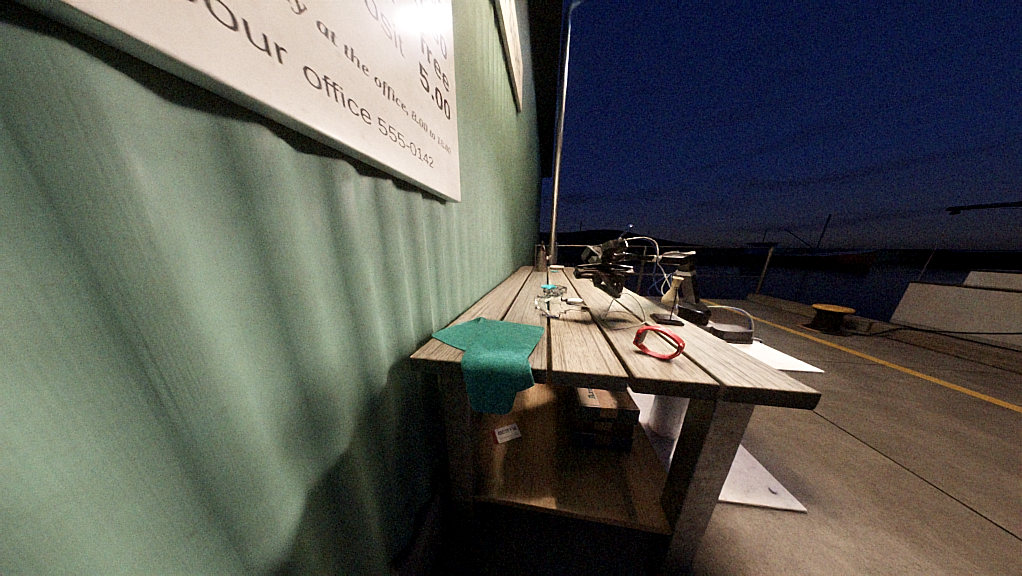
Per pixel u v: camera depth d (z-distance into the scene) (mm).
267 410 204
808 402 296
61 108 108
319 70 198
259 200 186
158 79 141
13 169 102
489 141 832
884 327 1955
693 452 415
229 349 173
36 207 107
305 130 199
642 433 706
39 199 108
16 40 99
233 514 182
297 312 218
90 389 125
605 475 575
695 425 414
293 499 228
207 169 162
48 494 111
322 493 264
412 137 333
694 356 386
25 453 106
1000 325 1896
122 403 134
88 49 113
